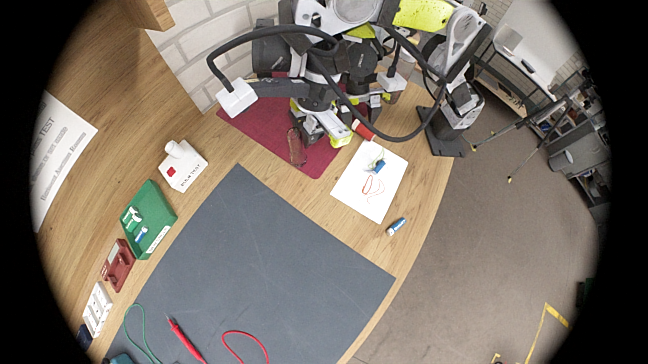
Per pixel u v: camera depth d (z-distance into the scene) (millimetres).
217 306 268
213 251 309
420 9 118
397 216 352
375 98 357
